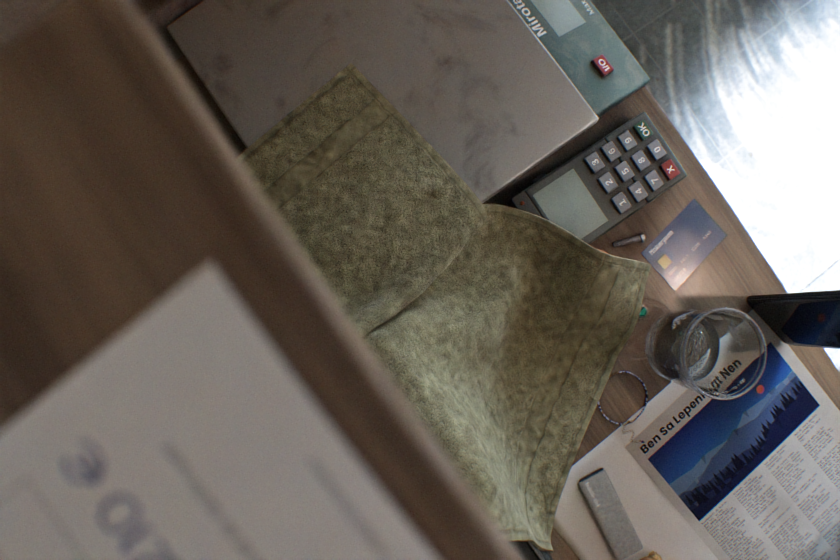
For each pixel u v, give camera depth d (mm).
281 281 101
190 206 102
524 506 550
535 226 549
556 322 567
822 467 571
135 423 100
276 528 99
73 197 102
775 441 573
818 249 1510
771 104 1532
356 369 101
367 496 99
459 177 506
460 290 546
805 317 501
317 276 118
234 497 99
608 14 1543
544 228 546
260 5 525
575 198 556
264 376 100
